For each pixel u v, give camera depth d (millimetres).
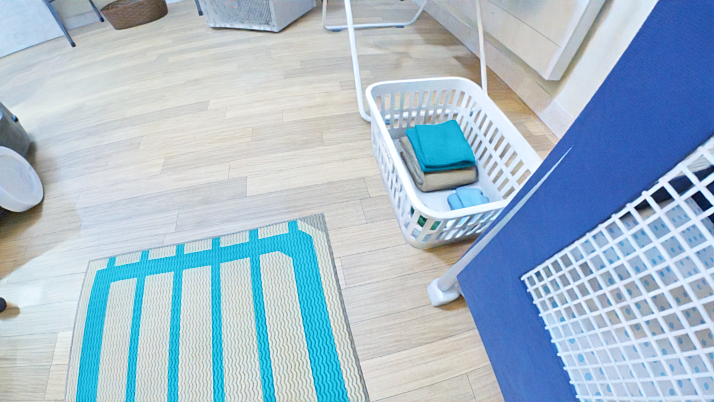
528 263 231
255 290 503
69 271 503
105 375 389
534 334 231
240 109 848
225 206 622
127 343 426
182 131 784
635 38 108
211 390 396
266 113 834
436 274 536
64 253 528
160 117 830
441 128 674
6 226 560
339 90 915
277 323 469
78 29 1547
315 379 417
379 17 1378
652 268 123
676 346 108
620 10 512
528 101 900
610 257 344
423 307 496
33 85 1053
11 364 371
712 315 282
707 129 86
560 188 184
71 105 906
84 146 751
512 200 242
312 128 791
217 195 640
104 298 472
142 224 585
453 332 469
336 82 947
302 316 479
